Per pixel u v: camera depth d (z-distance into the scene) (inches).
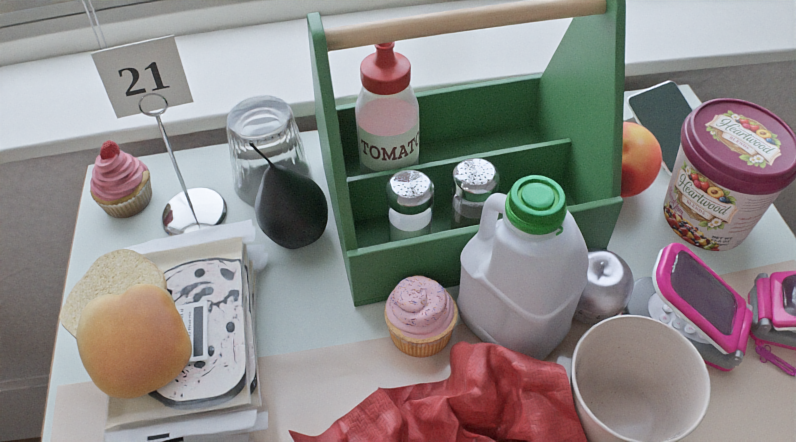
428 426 18.99
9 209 30.68
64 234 32.80
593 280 20.66
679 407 18.59
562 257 17.45
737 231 23.13
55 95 29.40
